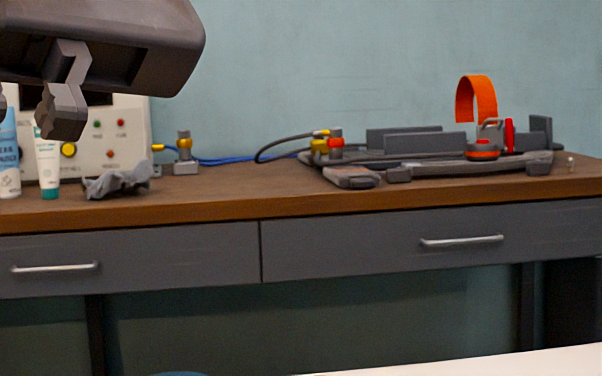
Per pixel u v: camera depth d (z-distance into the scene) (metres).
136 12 0.421
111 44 0.415
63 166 2.146
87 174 2.156
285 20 2.500
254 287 2.585
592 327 2.366
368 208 1.834
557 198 1.909
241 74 2.503
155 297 2.551
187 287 1.810
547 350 0.199
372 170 2.082
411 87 2.570
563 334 2.558
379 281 2.630
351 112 2.557
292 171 2.197
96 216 1.765
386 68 2.554
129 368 2.567
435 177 1.980
